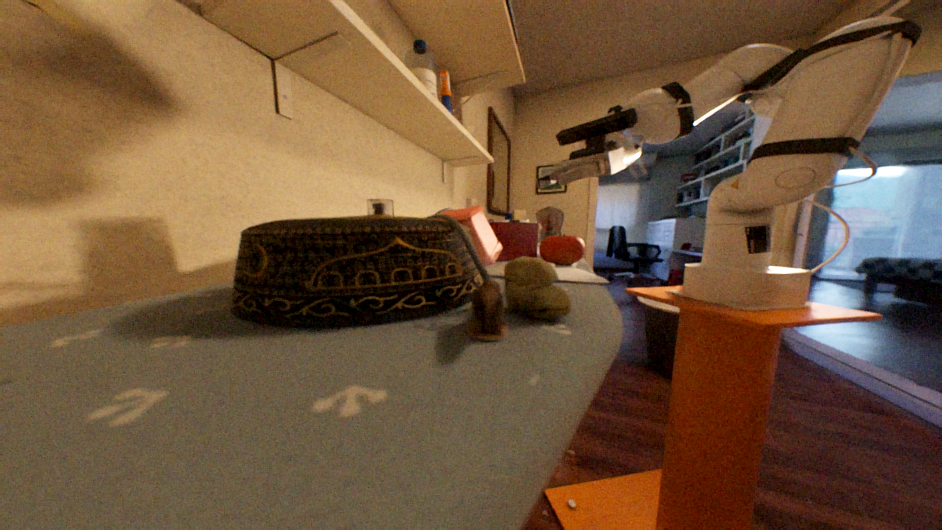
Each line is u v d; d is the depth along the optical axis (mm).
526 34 1468
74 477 52
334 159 523
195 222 330
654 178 4460
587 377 95
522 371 91
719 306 408
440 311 156
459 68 911
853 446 850
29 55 225
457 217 288
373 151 626
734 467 429
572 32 1455
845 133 292
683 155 4263
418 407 72
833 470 765
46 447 59
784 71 346
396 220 157
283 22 335
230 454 57
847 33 286
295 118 445
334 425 66
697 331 448
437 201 949
